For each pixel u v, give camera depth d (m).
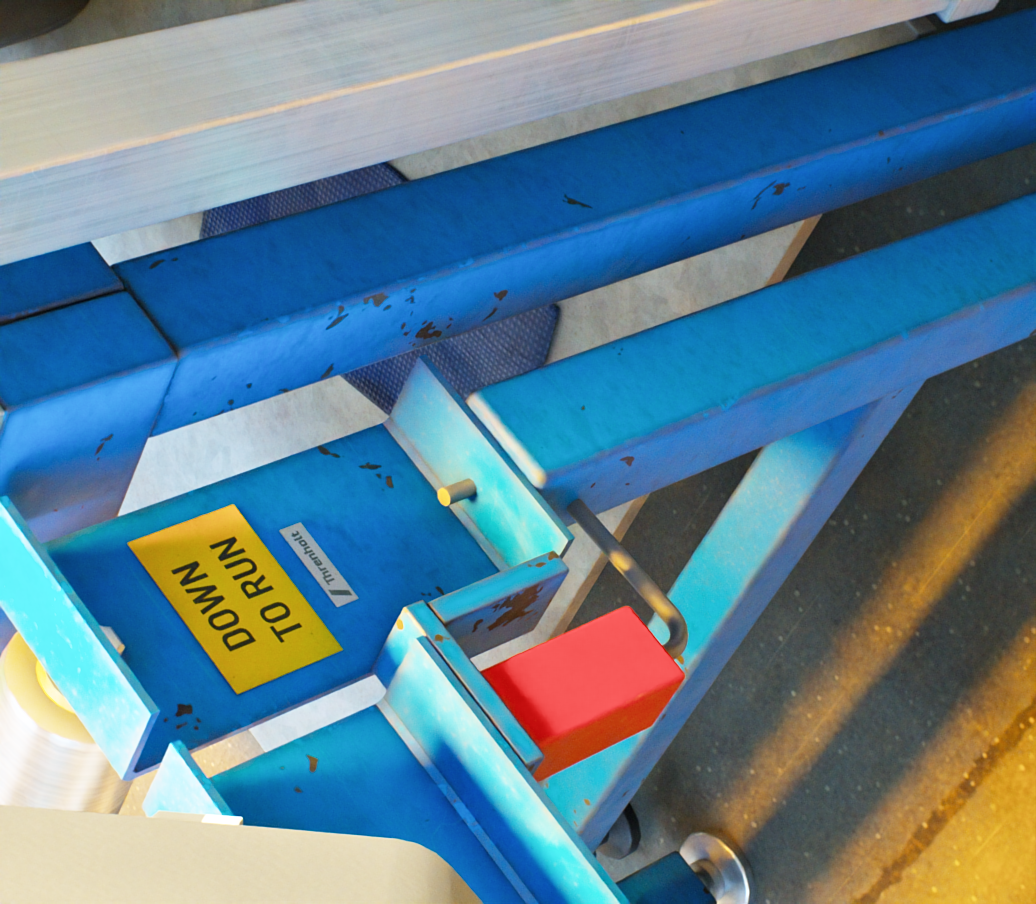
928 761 1.344
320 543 0.796
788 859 1.447
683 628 0.802
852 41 1.033
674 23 0.824
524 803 0.727
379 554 0.802
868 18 0.911
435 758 0.752
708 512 1.414
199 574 0.770
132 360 0.738
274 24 0.740
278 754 0.739
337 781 0.740
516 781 0.726
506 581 0.770
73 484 0.764
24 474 0.741
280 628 0.768
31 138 0.674
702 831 1.487
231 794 0.724
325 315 0.786
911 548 1.310
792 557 1.044
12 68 0.688
